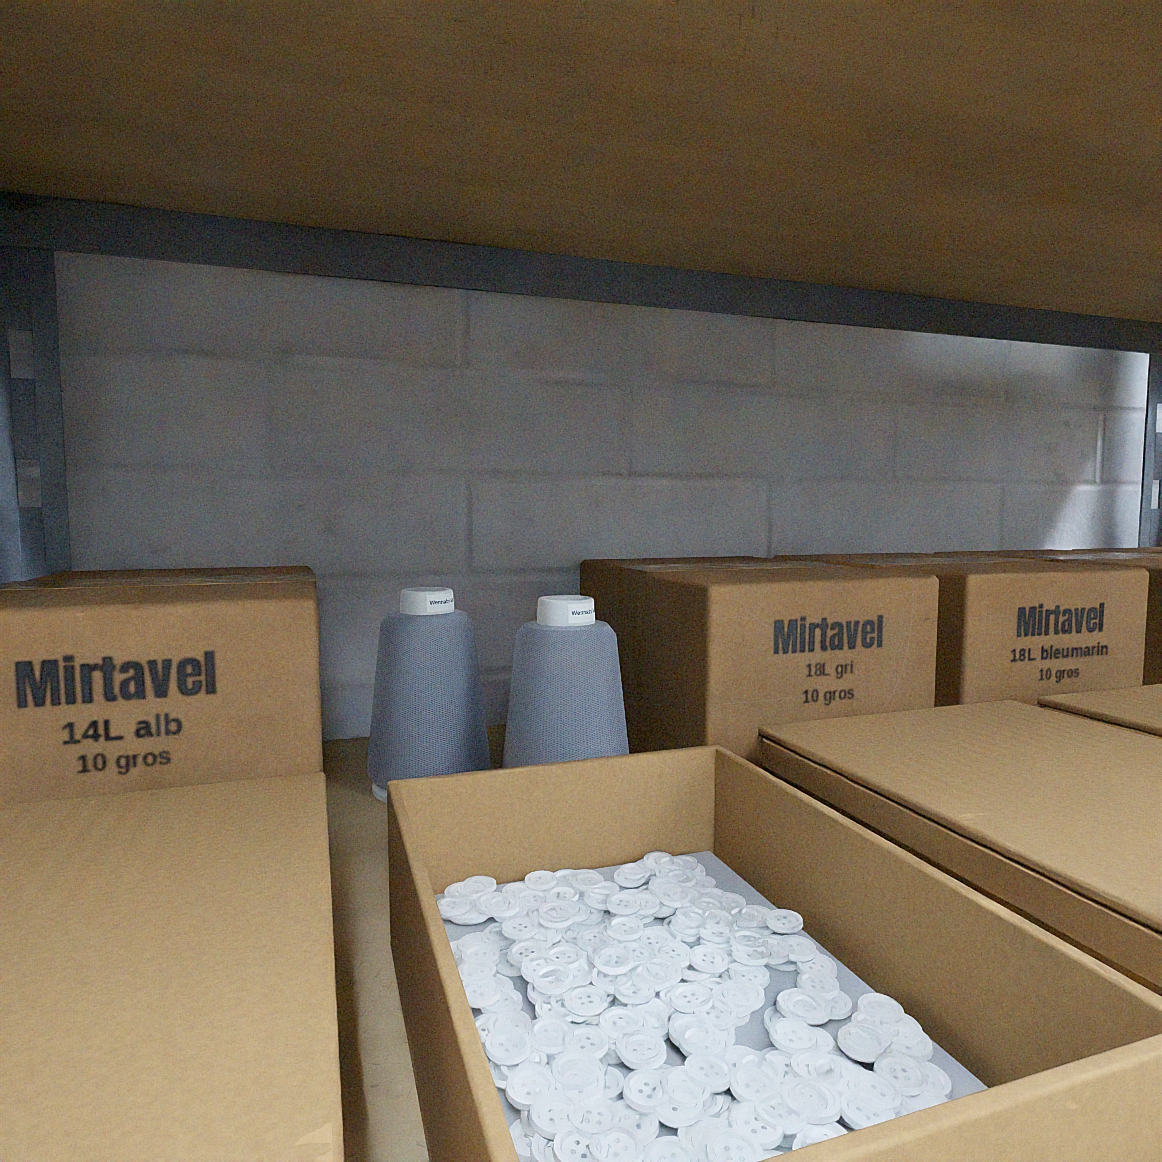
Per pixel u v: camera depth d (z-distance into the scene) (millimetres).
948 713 333
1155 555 565
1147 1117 130
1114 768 261
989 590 405
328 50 300
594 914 246
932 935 195
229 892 176
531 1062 178
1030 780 250
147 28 286
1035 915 194
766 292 593
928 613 391
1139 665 443
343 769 453
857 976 223
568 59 306
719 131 364
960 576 406
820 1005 197
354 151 383
